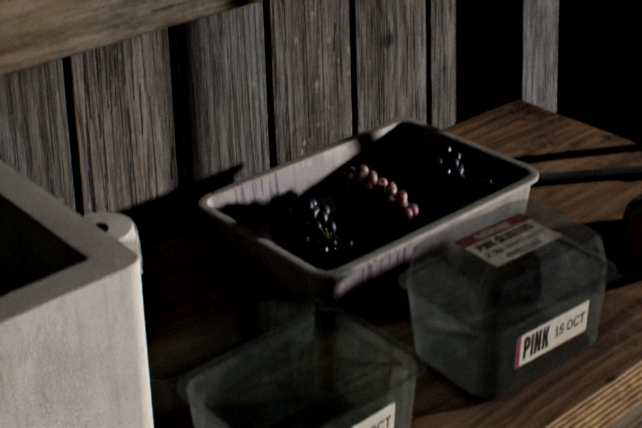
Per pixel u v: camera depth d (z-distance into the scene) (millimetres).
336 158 1489
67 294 799
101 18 1319
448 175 1405
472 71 1795
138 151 1436
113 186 1423
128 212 1445
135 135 1428
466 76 1789
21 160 1335
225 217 1321
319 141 1623
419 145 1540
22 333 781
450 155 1423
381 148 1536
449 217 1294
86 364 821
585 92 4683
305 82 1585
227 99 1508
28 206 928
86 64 1363
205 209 1342
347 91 1638
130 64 1402
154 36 1416
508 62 1804
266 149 1567
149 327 1222
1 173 990
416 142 1544
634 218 1254
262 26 1520
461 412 1063
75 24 1300
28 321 782
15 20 1251
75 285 808
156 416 1080
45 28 1276
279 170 1432
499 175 1434
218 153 1517
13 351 778
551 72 1832
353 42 1631
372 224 1379
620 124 4369
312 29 1574
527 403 1070
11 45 1254
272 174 1426
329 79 1612
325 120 1622
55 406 810
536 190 1472
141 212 1457
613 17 5578
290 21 1547
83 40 1310
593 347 1146
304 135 1604
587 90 4703
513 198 1369
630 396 1113
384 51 1667
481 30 1790
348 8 1607
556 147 1590
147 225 1467
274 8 1525
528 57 1789
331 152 1482
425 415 1062
